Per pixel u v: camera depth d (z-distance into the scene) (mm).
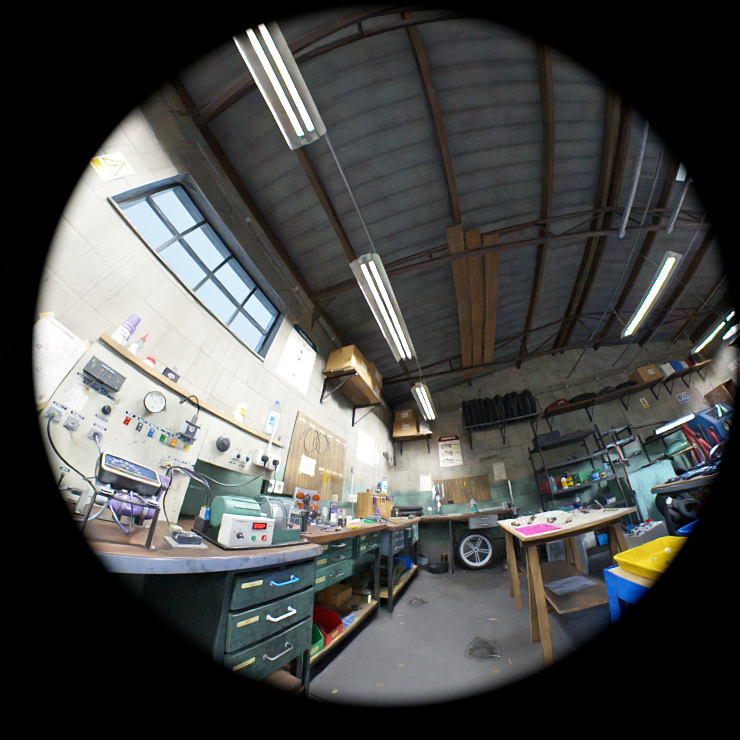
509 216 1952
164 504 454
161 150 644
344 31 646
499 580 1587
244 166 1297
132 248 607
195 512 701
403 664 572
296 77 565
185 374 865
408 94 1069
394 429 3965
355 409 2756
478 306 2346
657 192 1274
